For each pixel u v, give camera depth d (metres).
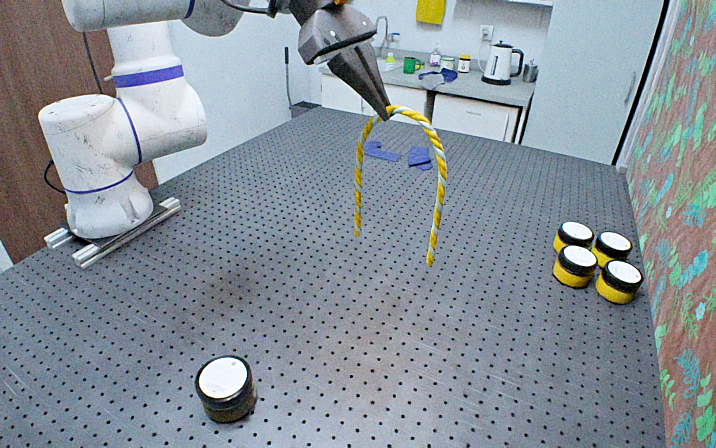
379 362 0.638
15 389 0.547
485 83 2.254
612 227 1.003
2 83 1.370
